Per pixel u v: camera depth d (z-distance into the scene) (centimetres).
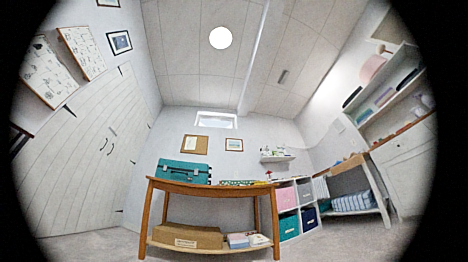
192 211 103.1
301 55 106.2
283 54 112.7
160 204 99.8
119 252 28.5
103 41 35.1
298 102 187.8
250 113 220.9
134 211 84.3
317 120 155.9
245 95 166.8
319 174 102.7
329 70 109.0
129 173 103.9
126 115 97.0
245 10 68.7
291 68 129.4
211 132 177.1
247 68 142.1
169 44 102.6
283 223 76.2
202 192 76.8
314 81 138.1
